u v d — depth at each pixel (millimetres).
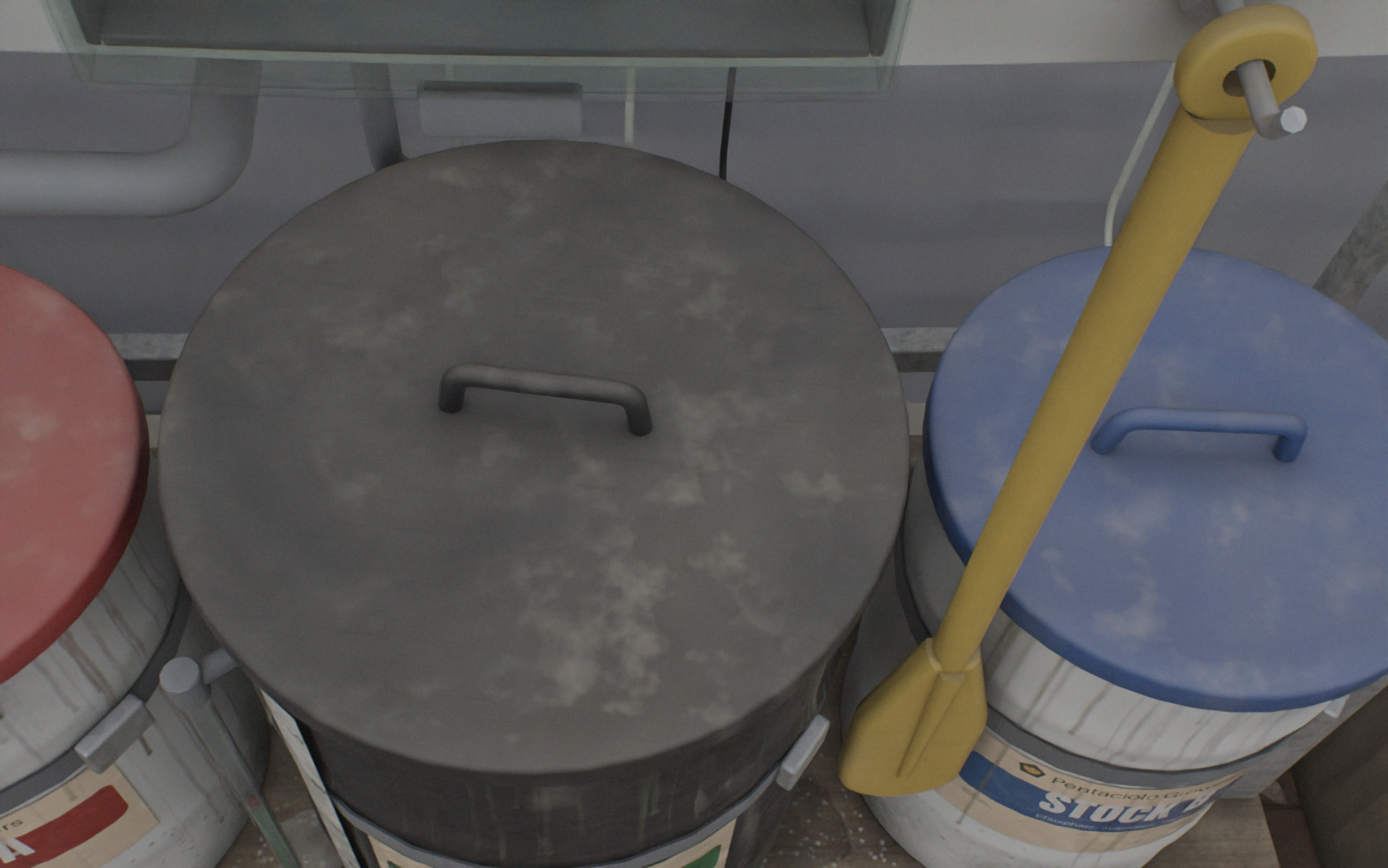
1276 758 1208
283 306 868
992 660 934
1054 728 939
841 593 785
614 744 734
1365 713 1649
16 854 986
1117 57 528
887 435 840
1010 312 955
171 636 973
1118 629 839
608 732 737
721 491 818
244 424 824
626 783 794
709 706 747
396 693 745
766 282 898
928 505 954
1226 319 965
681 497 815
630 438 833
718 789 875
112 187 502
